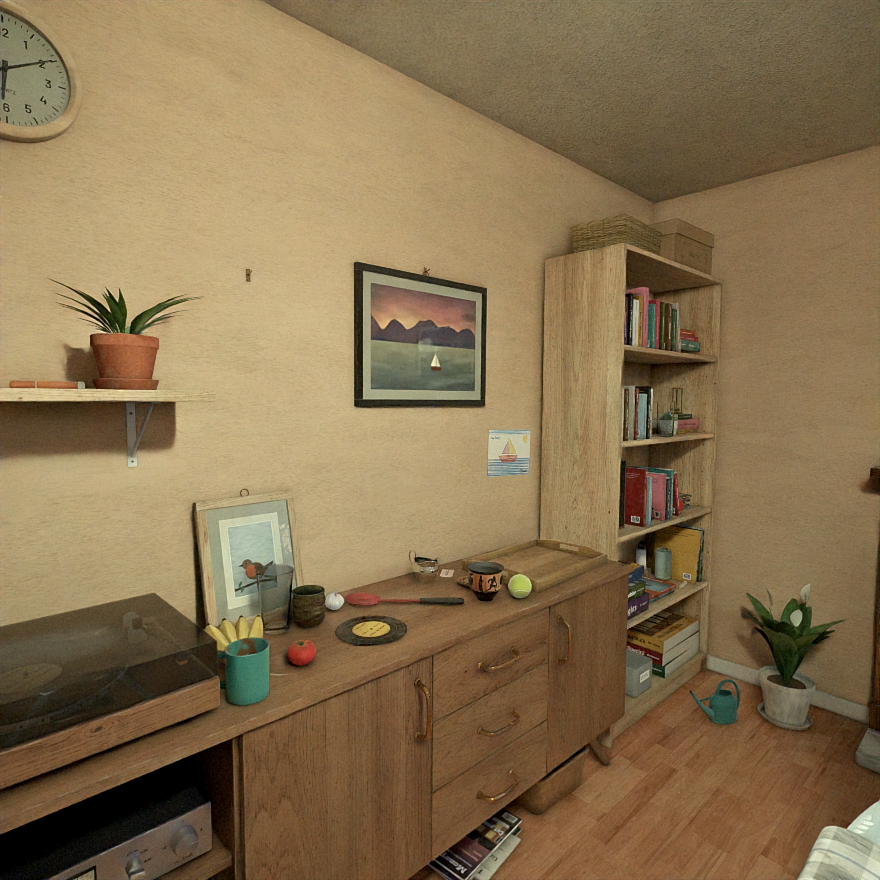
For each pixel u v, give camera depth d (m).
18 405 1.115
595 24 1.484
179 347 1.316
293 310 1.510
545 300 2.225
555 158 2.257
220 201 1.362
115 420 1.233
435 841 1.343
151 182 1.256
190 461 1.348
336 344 1.607
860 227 2.224
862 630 2.277
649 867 1.566
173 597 1.338
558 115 1.960
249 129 1.401
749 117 1.967
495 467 2.109
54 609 1.175
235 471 1.425
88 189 1.175
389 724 1.224
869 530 2.245
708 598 2.674
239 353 1.415
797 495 2.425
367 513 1.715
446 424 1.923
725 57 1.623
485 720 1.445
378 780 1.211
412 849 1.292
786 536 2.463
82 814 0.991
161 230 1.276
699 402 2.665
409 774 1.273
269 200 1.447
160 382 1.292
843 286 2.273
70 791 0.805
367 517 1.716
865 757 1.994
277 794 1.046
